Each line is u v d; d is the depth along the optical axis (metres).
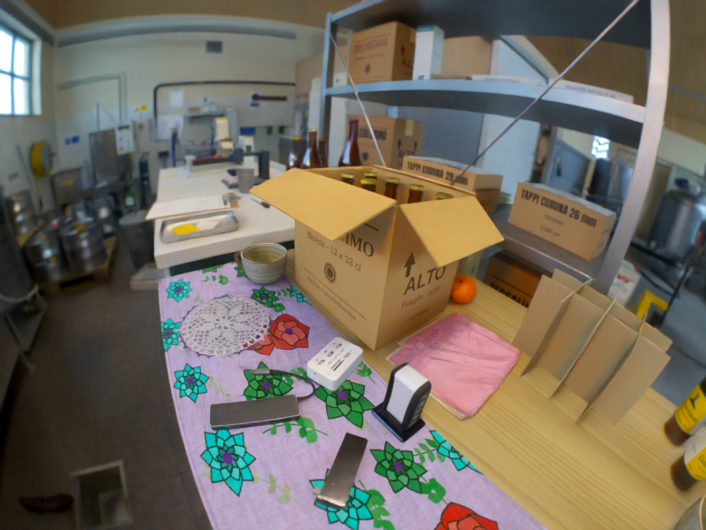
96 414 0.940
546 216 0.625
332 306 0.519
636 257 3.830
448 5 0.636
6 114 1.206
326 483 0.248
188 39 3.220
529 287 0.696
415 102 1.031
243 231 0.719
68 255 1.643
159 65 3.179
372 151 1.055
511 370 0.418
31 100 1.798
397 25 0.799
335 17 0.880
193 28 3.160
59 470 0.624
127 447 0.861
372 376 0.401
